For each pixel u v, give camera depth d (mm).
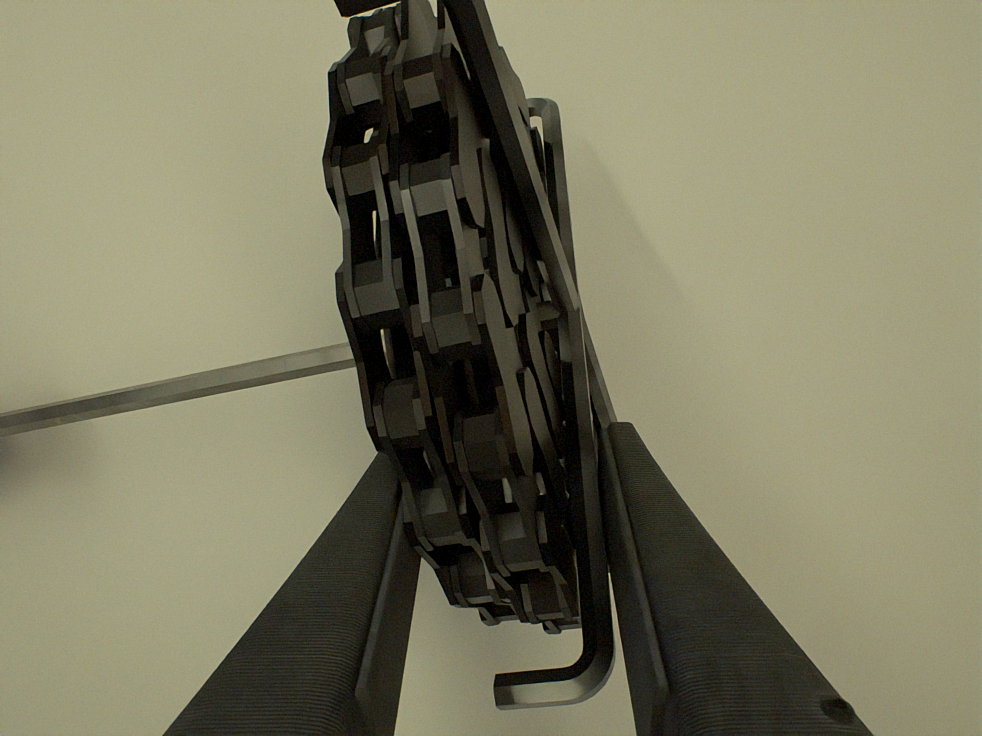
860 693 156
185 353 168
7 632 158
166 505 162
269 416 166
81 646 158
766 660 62
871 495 162
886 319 169
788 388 166
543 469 85
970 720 155
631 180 174
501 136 87
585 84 178
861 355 167
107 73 179
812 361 167
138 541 161
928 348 168
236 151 175
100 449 164
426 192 71
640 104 177
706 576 72
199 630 158
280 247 172
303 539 161
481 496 75
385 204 75
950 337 168
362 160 76
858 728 56
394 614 75
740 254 171
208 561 161
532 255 103
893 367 167
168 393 128
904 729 155
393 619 74
